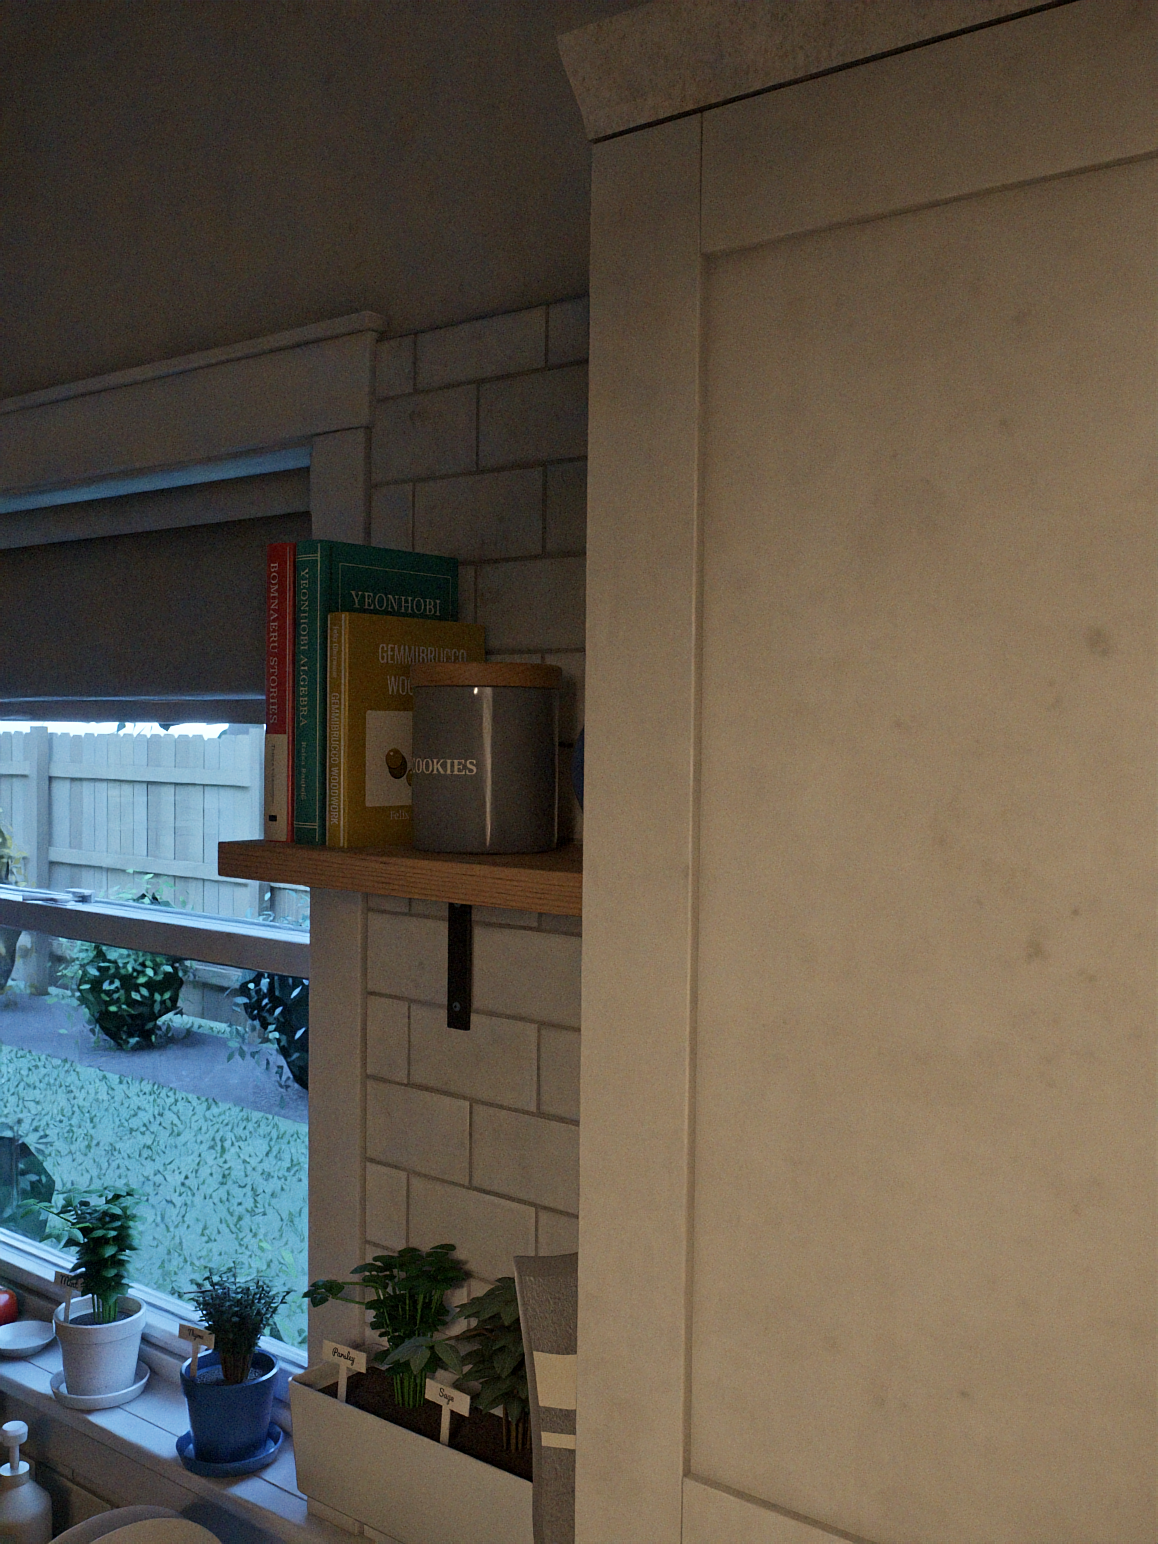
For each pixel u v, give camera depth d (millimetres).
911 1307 686
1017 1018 652
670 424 751
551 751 1111
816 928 713
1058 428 635
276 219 1437
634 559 767
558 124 1217
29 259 1707
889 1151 691
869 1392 700
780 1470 731
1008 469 650
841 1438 709
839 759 704
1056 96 625
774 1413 733
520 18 1240
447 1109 1304
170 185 1540
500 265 1259
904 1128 686
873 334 689
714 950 750
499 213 1259
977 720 661
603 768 782
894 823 687
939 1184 676
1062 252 633
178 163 1531
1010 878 652
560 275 1218
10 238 1731
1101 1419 631
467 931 1277
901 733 684
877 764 692
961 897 667
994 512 654
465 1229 1293
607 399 776
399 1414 1254
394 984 1342
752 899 735
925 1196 680
